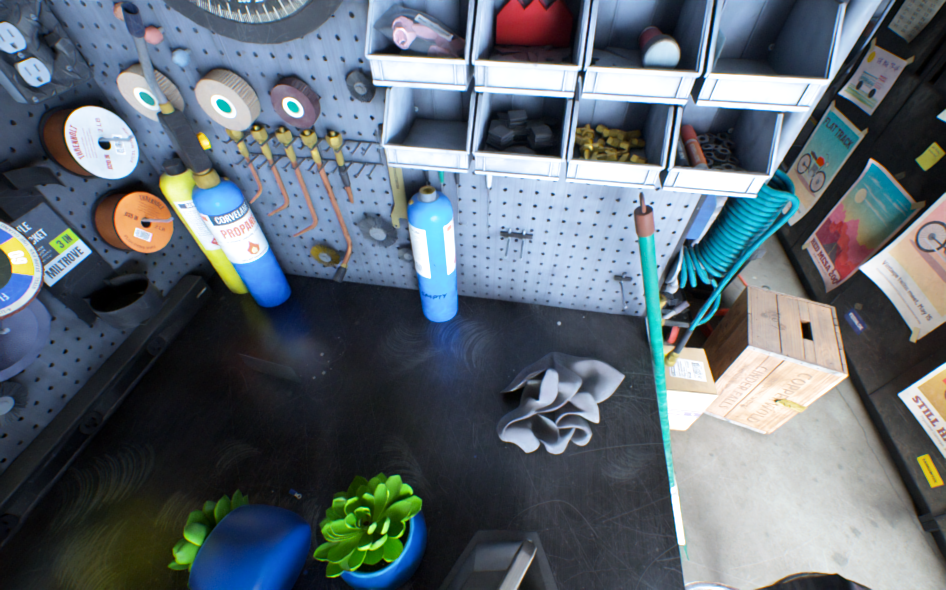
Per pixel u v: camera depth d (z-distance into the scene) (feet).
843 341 5.905
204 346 2.513
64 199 1.957
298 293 2.809
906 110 5.344
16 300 1.329
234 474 1.998
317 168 2.200
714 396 4.632
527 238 2.294
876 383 5.289
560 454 2.055
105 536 1.820
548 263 2.438
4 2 1.590
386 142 1.535
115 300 2.238
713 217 2.815
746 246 2.068
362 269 2.766
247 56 1.808
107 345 2.250
